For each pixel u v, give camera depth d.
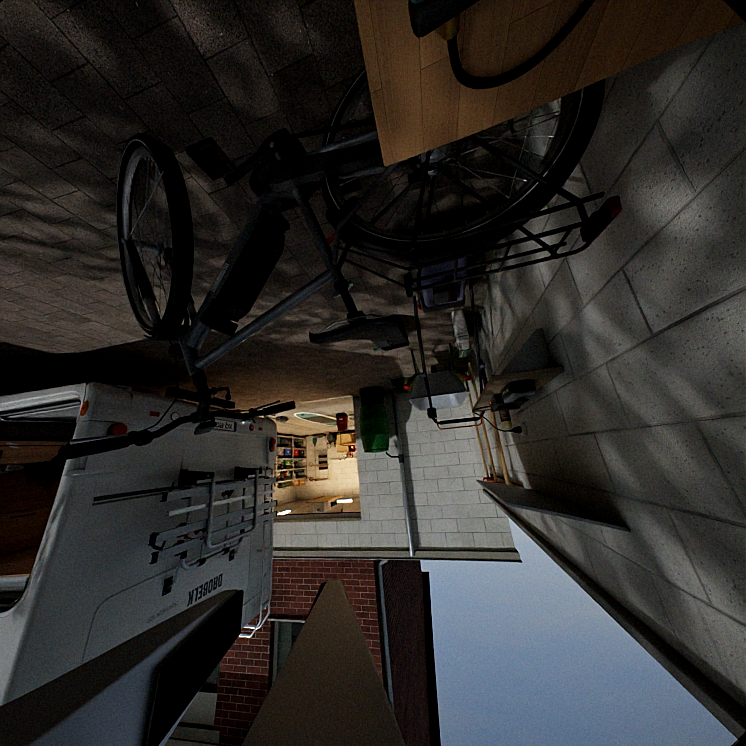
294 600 4.638
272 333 2.610
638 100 0.640
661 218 0.610
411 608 6.771
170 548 2.093
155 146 0.878
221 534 2.547
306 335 2.706
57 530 1.783
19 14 0.806
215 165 0.812
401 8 0.267
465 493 4.366
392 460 4.813
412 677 5.759
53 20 0.820
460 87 0.320
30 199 1.275
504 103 0.338
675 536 0.724
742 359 0.508
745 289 0.489
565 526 1.381
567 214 0.929
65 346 2.564
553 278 1.079
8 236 1.450
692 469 0.637
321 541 4.771
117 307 2.042
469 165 1.237
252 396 4.761
